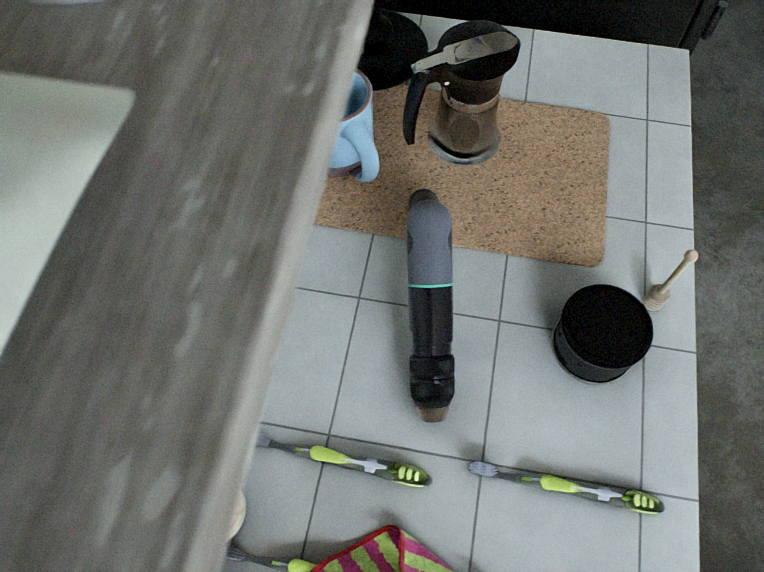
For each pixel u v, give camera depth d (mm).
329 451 644
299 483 647
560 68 877
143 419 144
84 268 160
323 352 705
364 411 677
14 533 134
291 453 659
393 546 619
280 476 649
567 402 680
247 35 193
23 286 136
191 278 159
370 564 602
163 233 164
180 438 142
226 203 168
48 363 150
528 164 806
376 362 700
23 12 198
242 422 147
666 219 775
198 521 135
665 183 797
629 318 660
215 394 146
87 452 141
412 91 723
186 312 155
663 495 640
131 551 132
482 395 684
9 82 162
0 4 200
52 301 156
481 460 655
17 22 196
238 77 186
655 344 708
